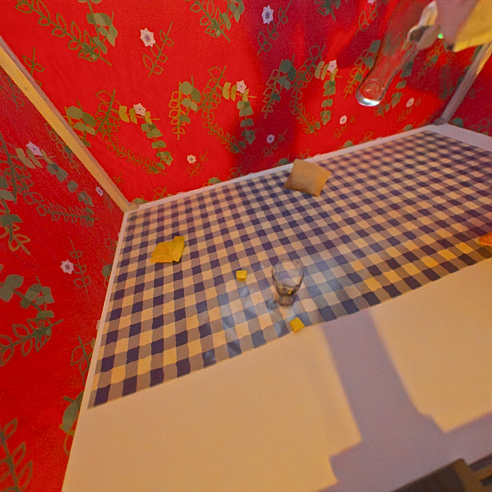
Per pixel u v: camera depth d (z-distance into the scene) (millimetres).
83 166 609
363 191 679
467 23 183
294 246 558
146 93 555
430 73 757
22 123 438
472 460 271
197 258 574
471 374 330
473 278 436
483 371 331
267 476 285
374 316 410
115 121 581
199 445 315
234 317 445
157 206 778
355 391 335
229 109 645
